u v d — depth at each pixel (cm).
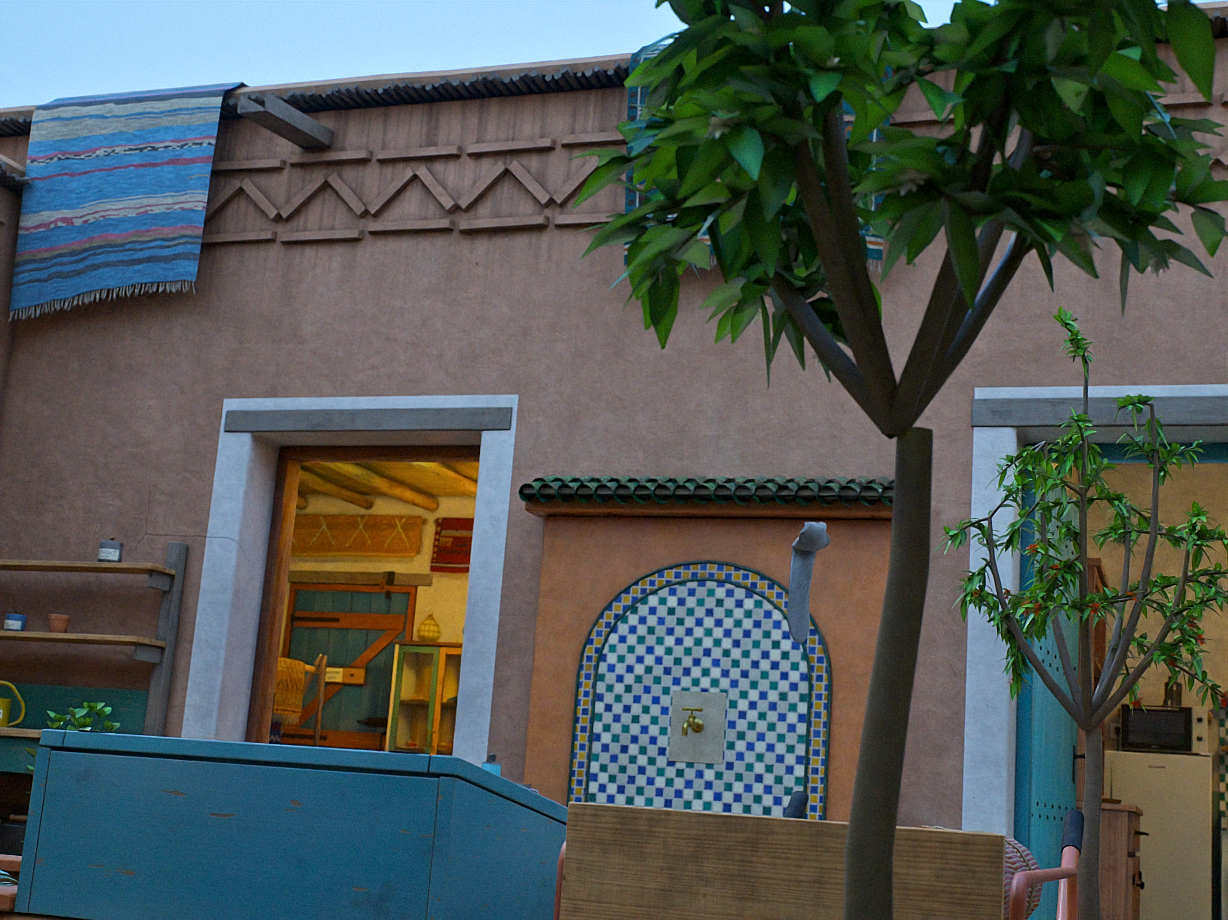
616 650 597.1
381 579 1238.0
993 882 184.0
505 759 617.5
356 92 698.8
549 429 641.4
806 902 190.3
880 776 139.7
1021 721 581.8
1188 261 155.1
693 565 594.8
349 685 1245.0
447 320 667.1
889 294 607.6
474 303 664.7
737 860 194.0
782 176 143.1
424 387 663.7
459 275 670.0
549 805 238.3
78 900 222.2
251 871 214.6
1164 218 154.7
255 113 659.9
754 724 574.4
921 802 563.9
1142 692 922.2
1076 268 586.6
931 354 143.1
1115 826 677.3
